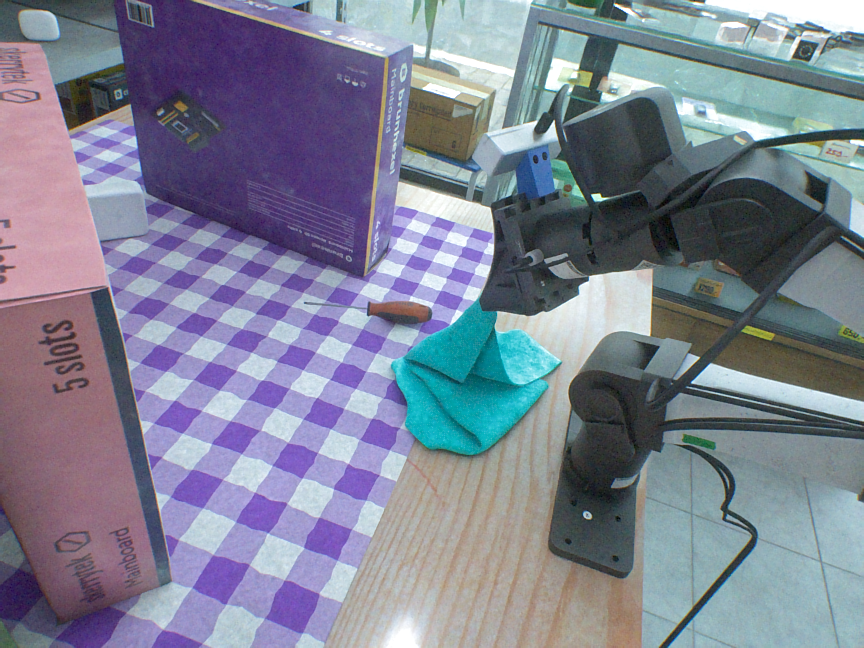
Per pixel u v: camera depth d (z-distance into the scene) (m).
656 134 0.399
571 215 0.472
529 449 0.602
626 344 0.518
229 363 0.624
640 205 0.425
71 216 0.319
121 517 0.378
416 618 0.458
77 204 0.329
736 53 1.254
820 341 1.554
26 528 0.345
